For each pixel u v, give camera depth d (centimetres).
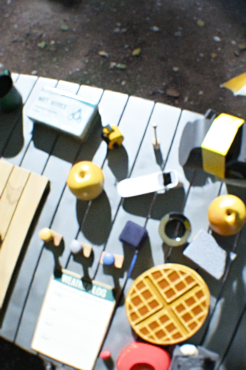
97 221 68.7
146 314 58.5
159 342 56.5
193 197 67.8
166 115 73.8
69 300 63.9
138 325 58.3
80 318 62.5
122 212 68.7
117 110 75.5
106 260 60.4
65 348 60.8
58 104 72.8
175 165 70.2
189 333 56.4
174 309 58.2
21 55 175.9
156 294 59.8
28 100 79.5
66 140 74.9
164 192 68.9
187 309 57.9
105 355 57.8
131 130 73.7
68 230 68.8
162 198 68.5
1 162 73.7
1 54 177.7
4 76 74.4
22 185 71.4
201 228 65.8
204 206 67.0
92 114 71.4
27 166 74.2
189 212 67.1
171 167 70.2
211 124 32.8
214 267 60.2
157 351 55.6
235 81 124.5
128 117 74.7
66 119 71.4
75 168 65.8
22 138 76.5
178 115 73.5
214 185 68.0
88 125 71.5
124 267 65.4
